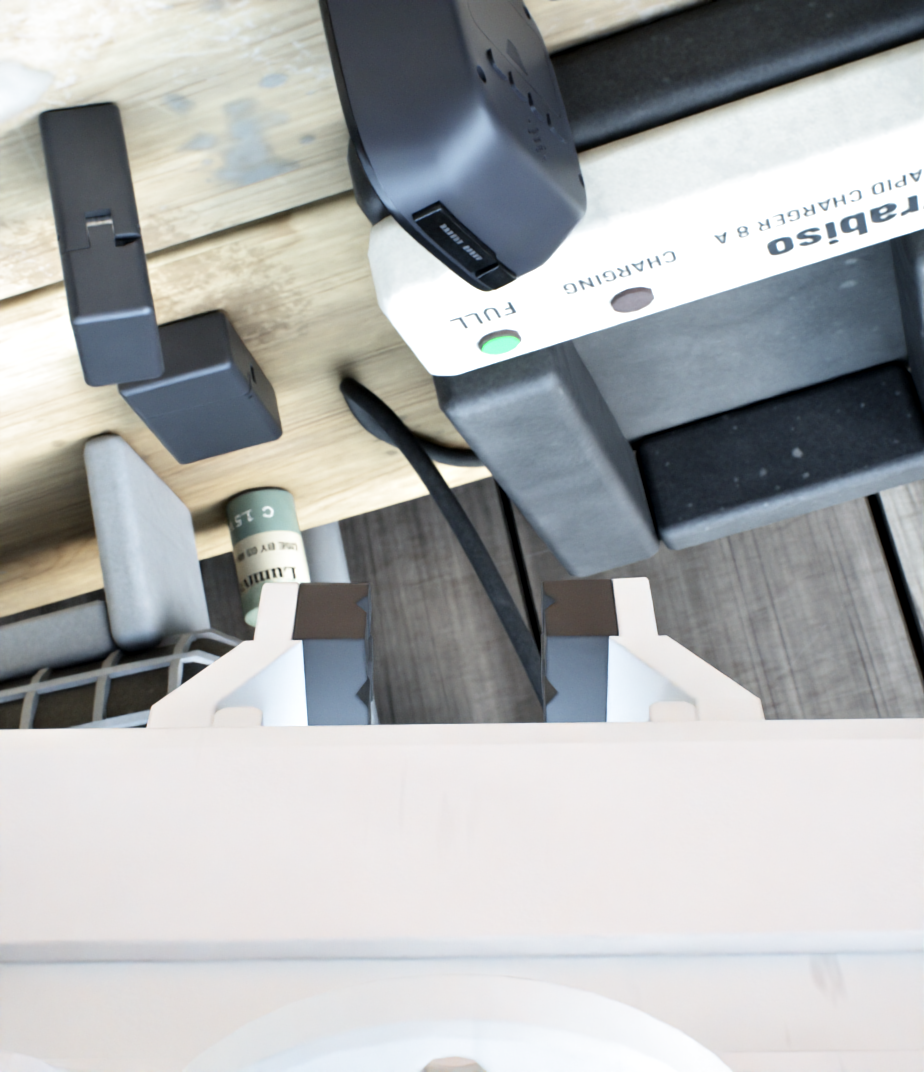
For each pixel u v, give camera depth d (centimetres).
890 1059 17.8
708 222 49.3
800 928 19.3
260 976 19.2
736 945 19.3
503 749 21.9
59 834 20.7
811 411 67.5
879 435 66.6
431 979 16.8
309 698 26.1
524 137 44.2
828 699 75.1
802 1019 18.6
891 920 19.4
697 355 63.9
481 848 20.4
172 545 69.6
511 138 43.3
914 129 48.0
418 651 79.8
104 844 20.6
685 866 20.2
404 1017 16.4
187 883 20.0
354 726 22.5
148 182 53.5
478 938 19.3
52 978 19.2
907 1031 18.4
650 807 21.0
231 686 24.5
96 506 65.9
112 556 65.1
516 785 21.3
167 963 19.4
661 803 21.0
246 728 22.4
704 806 21.0
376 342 64.9
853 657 75.4
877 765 21.5
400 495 77.5
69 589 79.4
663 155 49.5
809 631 76.1
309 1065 16.5
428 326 51.2
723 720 23.7
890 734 22.1
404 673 79.6
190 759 21.8
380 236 51.1
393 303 50.6
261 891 19.9
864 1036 18.4
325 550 78.5
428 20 43.1
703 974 19.1
